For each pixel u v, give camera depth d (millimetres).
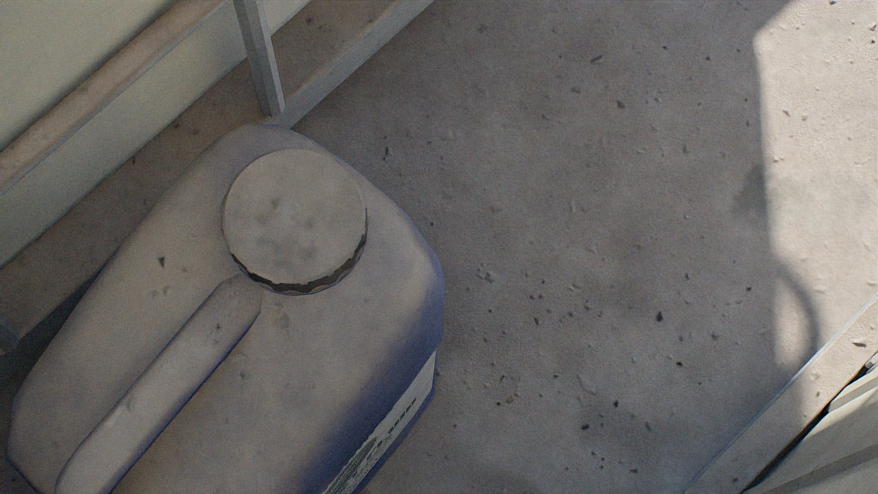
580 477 1082
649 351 1106
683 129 1149
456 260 1119
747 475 1029
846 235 1132
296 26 1000
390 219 784
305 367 773
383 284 775
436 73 1154
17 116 765
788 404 1042
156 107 891
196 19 790
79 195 904
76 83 787
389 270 777
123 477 815
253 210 750
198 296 779
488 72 1156
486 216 1128
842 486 482
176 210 787
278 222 749
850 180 1143
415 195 1130
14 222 862
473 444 1086
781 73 1163
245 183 753
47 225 908
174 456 802
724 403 1098
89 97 775
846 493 463
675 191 1137
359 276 772
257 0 814
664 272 1121
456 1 1169
